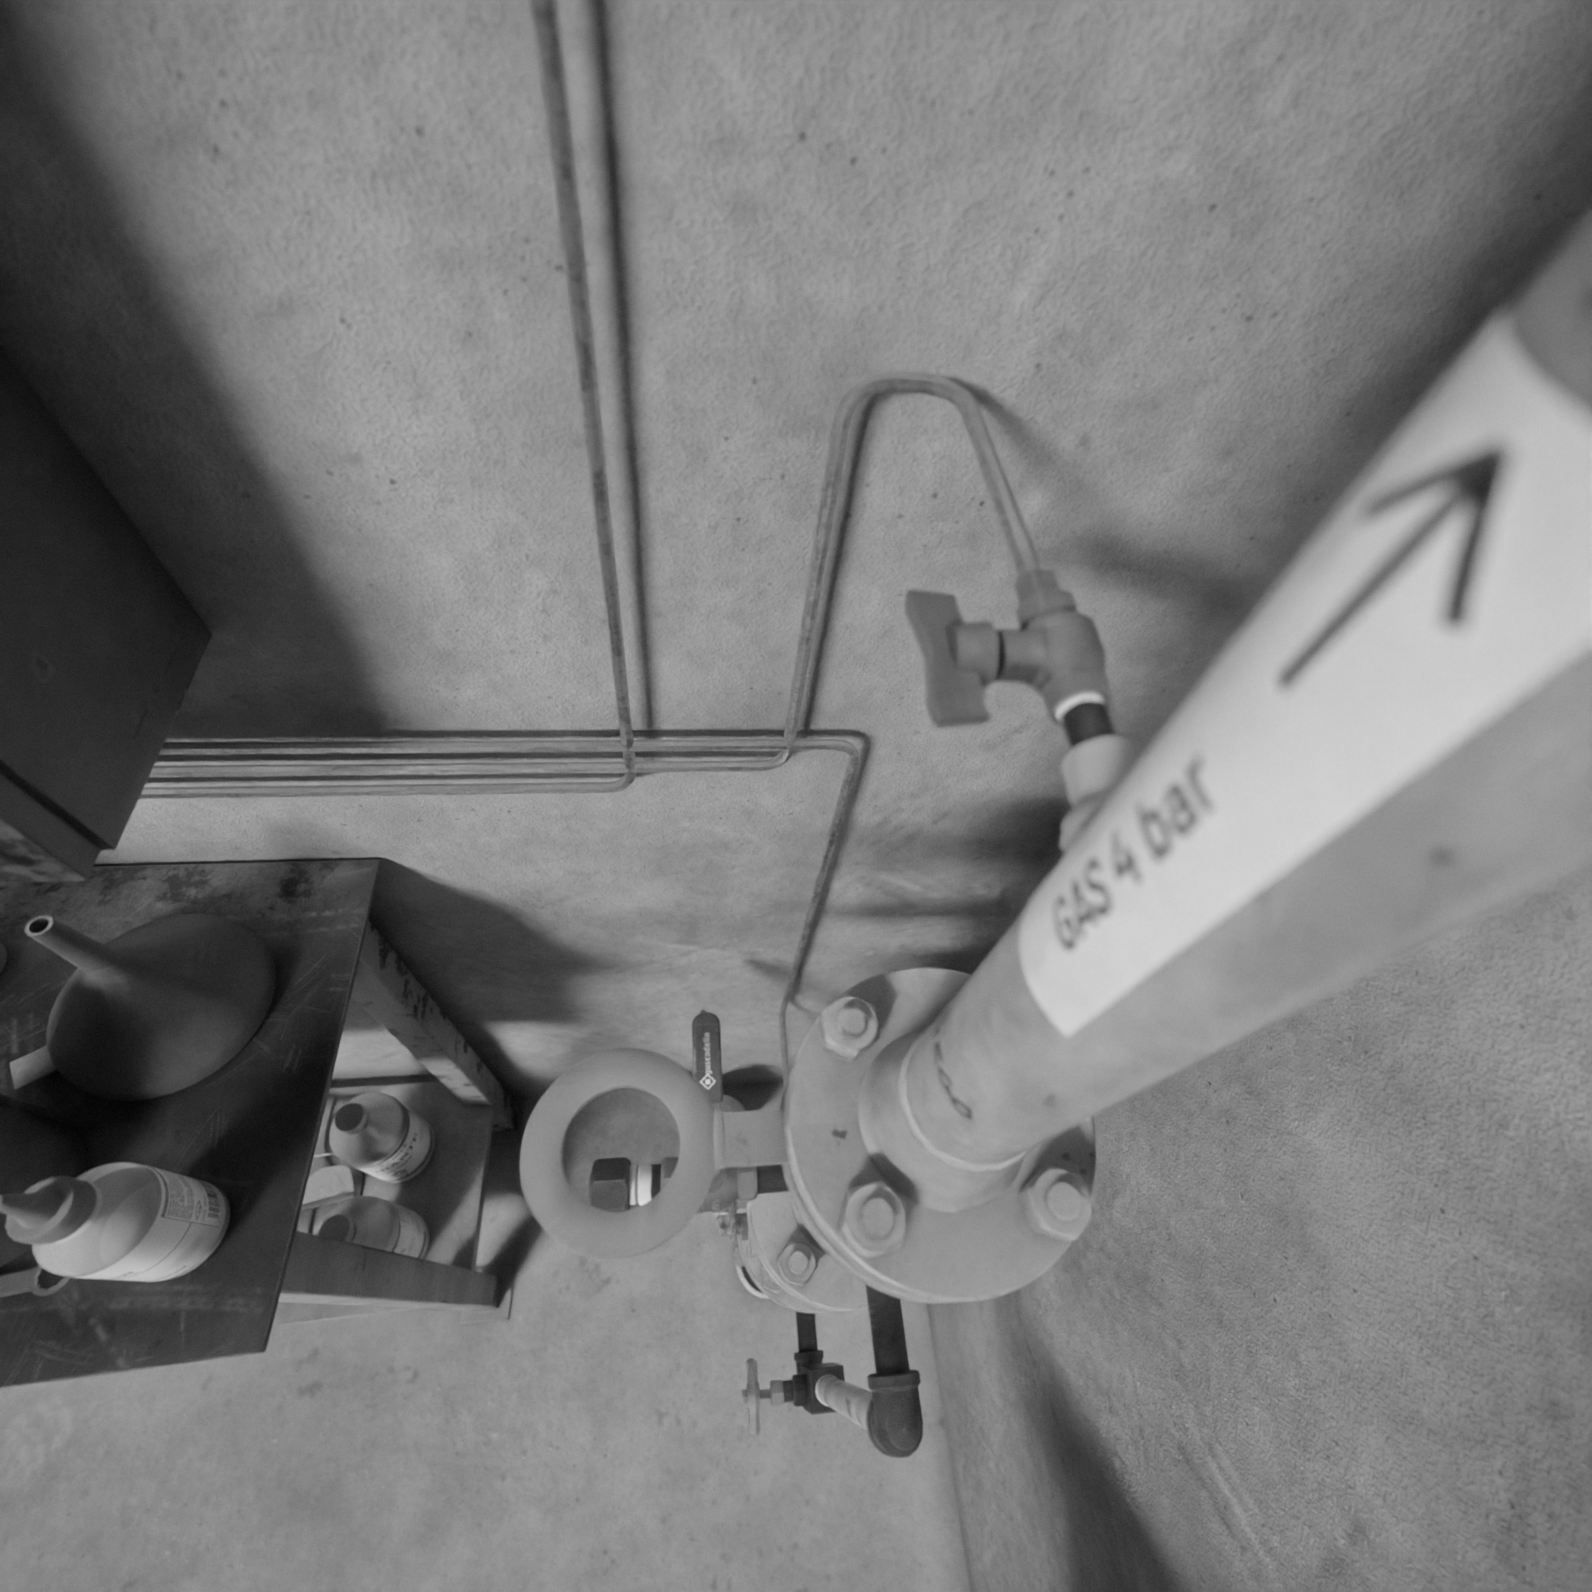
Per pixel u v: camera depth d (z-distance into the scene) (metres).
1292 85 0.287
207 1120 0.545
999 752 0.621
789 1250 0.599
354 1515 1.068
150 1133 0.538
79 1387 1.113
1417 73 0.289
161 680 0.408
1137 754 0.223
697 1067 0.481
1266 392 0.384
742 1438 1.151
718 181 0.294
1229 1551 0.563
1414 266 0.343
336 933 0.627
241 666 0.475
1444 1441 0.402
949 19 0.263
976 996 0.256
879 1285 0.366
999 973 0.236
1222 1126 0.556
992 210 0.309
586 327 0.308
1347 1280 0.455
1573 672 0.090
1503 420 0.089
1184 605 0.502
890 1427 0.462
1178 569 0.476
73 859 0.353
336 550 0.413
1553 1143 0.347
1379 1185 0.432
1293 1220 0.493
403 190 0.288
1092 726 0.232
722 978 0.978
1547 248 0.343
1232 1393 0.553
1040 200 0.308
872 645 0.509
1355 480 0.433
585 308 0.303
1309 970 0.147
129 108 0.266
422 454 0.373
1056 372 0.366
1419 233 0.332
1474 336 0.371
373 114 0.271
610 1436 1.137
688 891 0.774
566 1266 1.243
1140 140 0.295
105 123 0.269
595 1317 1.211
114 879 0.632
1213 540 0.459
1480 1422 0.384
